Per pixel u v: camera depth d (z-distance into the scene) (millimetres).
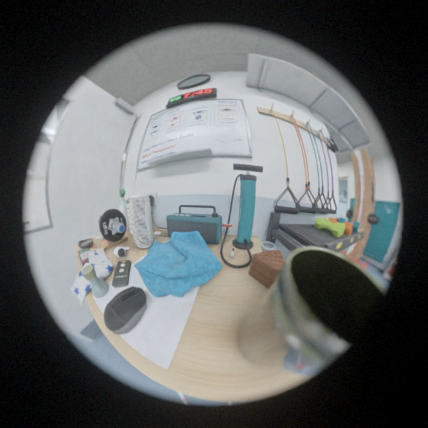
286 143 300
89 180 191
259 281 148
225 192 418
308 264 54
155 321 53
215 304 109
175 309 88
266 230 413
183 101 292
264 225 415
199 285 148
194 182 431
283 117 234
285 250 416
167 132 380
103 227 152
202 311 93
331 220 196
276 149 326
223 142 359
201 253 183
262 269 147
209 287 150
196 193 440
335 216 279
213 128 347
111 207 438
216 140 362
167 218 343
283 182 357
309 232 206
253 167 276
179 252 210
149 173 463
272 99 203
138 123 393
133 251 223
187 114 338
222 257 250
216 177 411
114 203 467
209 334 51
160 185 464
